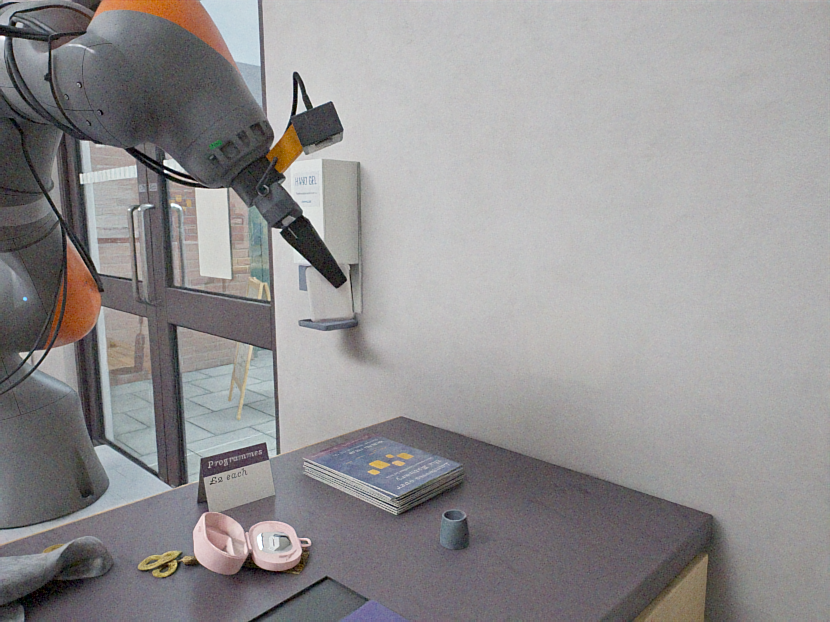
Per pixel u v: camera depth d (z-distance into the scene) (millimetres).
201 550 680
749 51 771
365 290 1346
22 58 628
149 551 758
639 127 878
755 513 827
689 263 850
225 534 758
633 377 927
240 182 623
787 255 766
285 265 1556
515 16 1002
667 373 889
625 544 767
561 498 893
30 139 884
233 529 760
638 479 940
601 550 753
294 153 635
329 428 1500
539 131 994
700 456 870
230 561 678
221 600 659
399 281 1266
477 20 1056
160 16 561
